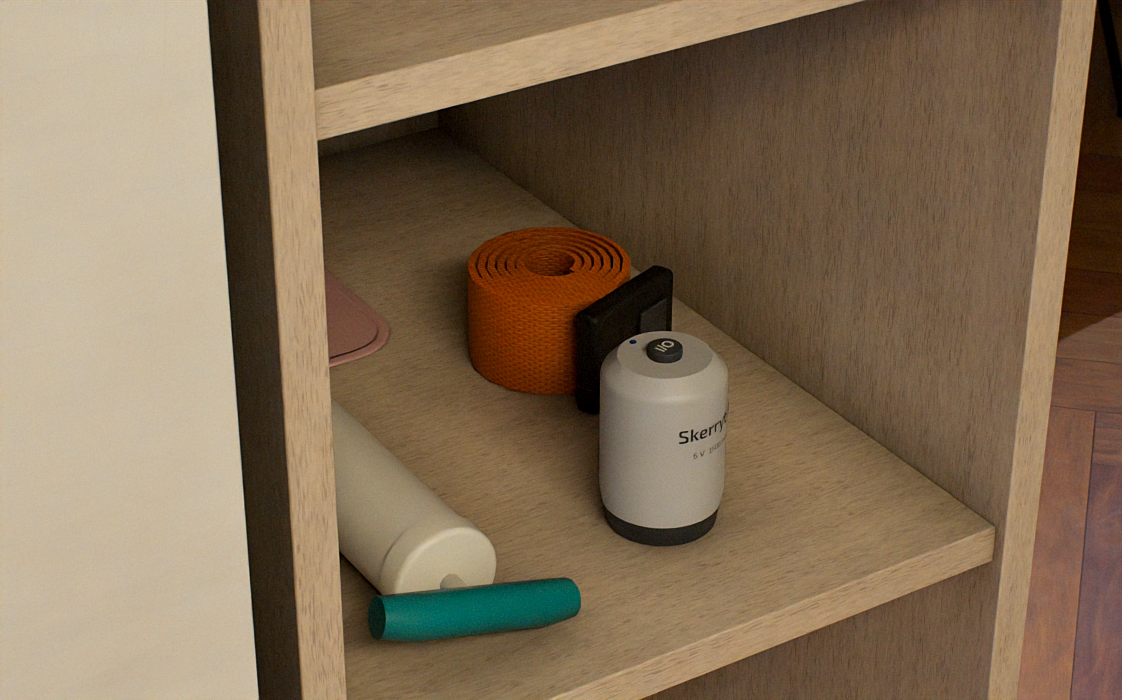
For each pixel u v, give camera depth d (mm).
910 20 1056
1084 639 2943
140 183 765
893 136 1088
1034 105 1004
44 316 767
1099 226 3841
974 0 1018
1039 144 1008
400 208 1365
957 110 1046
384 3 878
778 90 1153
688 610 1049
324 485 881
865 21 1083
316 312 846
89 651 832
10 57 724
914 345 1117
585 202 1332
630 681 1018
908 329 1117
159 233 776
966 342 1084
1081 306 3627
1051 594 3020
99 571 820
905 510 1112
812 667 1265
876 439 1162
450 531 1017
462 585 1017
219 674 866
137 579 829
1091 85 4287
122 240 770
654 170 1264
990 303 1062
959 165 1055
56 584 813
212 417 817
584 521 1105
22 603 809
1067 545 3108
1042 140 1006
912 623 1178
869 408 1160
